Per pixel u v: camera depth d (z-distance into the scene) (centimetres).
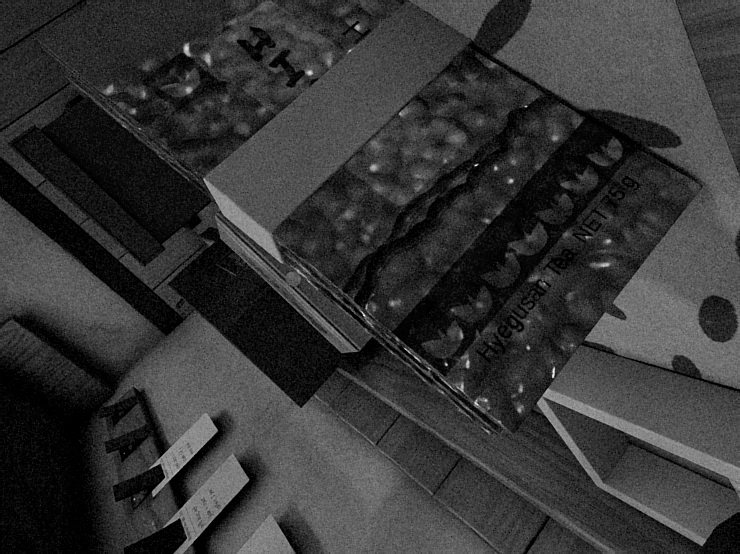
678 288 19.2
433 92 16.4
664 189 15.0
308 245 14.4
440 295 13.7
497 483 41.0
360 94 16.3
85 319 106.6
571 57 15.1
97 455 89.2
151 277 110.6
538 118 16.0
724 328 19.2
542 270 14.0
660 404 22.7
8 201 96.5
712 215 15.9
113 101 16.3
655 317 21.5
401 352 14.4
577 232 14.5
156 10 17.8
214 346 95.1
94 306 107.0
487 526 39.0
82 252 103.3
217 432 72.6
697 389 22.3
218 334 98.2
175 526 59.0
